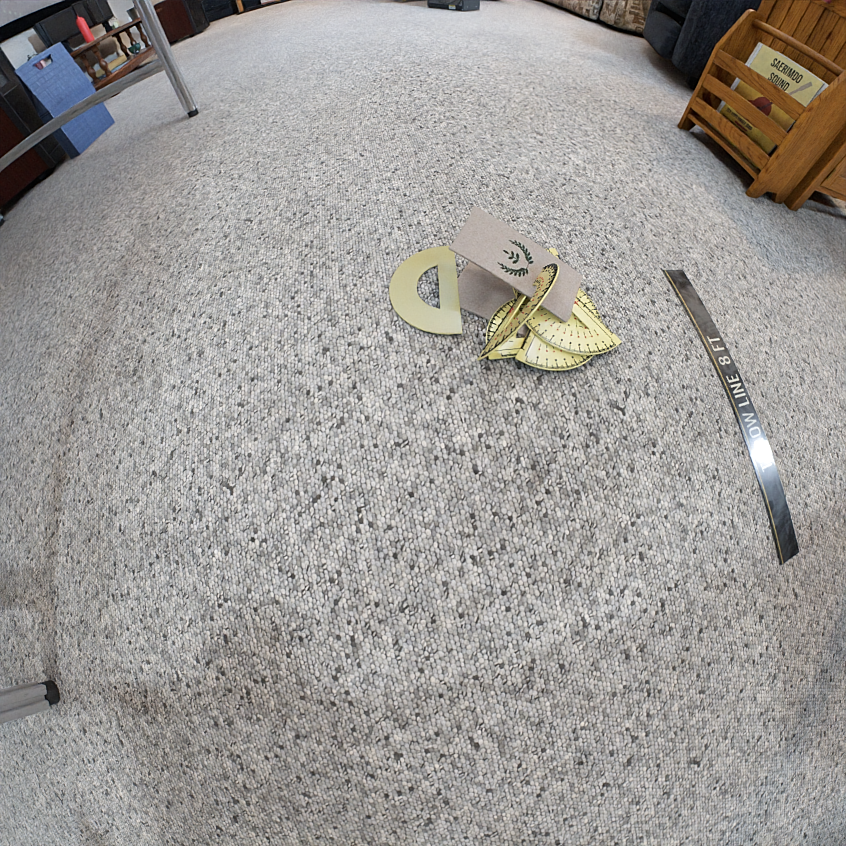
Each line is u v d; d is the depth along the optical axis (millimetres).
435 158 536
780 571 299
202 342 399
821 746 200
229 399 371
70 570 288
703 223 507
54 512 312
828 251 537
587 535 325
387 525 328
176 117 731
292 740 247
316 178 519
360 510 333
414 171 519
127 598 285
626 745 243
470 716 263
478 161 534
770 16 327
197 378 381
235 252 456
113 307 430
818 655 252
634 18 1175
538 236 462
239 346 396
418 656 285
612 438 359
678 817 199
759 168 509
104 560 298
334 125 600
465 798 229
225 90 783
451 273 426
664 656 277
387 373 382
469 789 233
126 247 484
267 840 194
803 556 302
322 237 460
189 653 271
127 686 247
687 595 298
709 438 359
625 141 604
